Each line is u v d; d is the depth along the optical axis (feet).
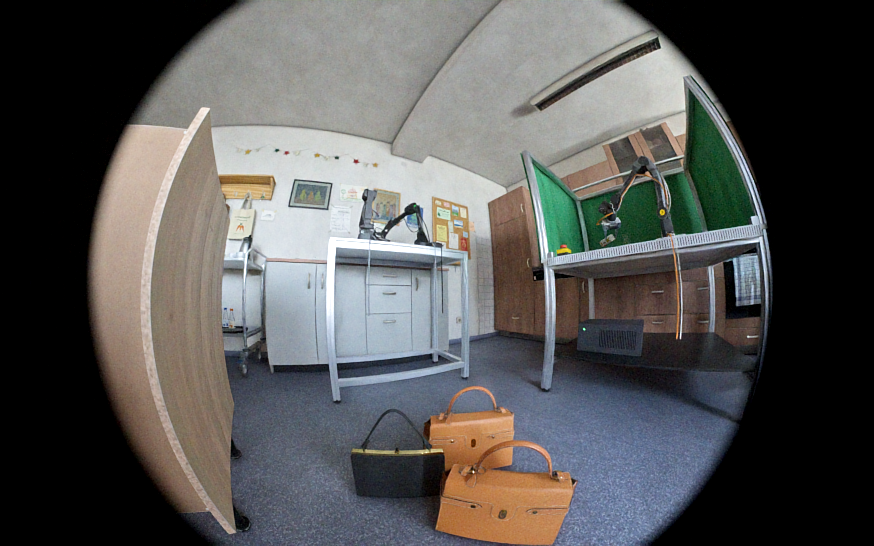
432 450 1.354
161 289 0.361
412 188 7.613
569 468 1.211
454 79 3.697
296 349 3.997
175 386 0.365
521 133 6.228
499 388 3.608
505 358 5.598
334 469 1.418
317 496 0.992
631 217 3.795
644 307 3.646
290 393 2.954
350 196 6.347
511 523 0.636
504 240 8.819
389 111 5.423
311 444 1.743
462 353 4.322
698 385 1.188
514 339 8.149
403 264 5.279
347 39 2.400
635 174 1.840
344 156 6.254
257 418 1.901
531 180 3.531
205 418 0.578
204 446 0.421
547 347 3.250
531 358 5.307
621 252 2.048
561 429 1.927
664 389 1.716
